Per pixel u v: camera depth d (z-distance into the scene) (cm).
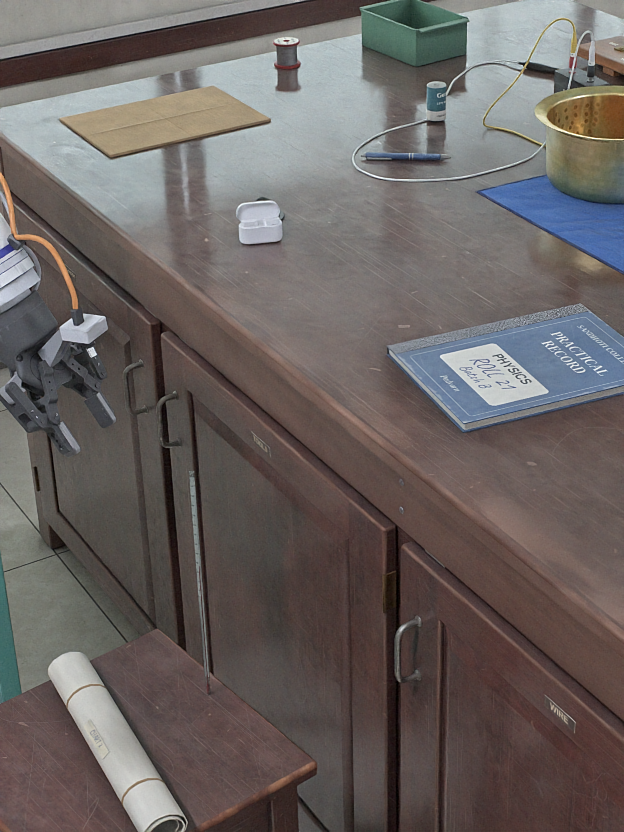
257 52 389.4
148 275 237.1
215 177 254.1
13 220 170.7
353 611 204.3
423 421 187.7
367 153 258.7
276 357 202.9
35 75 361.6
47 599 309.3
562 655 166.3
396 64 299.6
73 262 260.2
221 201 245.7
